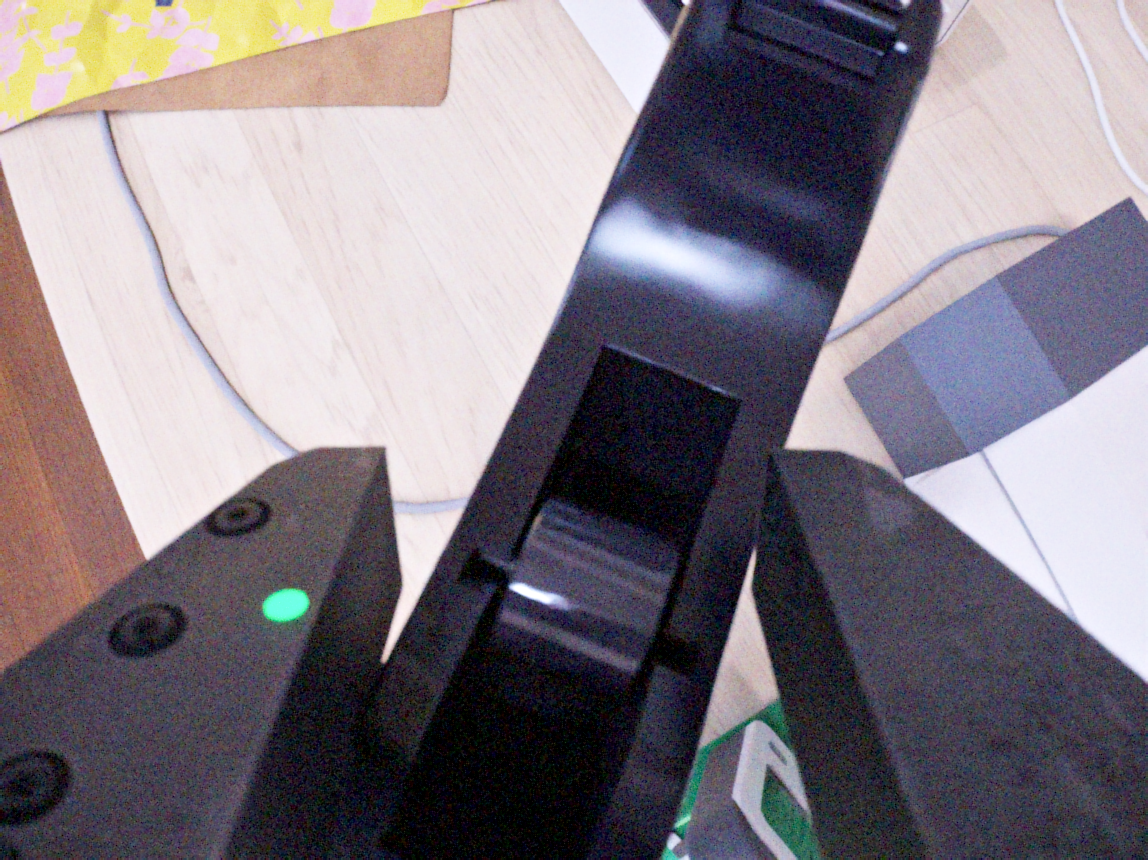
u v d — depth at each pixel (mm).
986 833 57
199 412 314
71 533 1037
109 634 77
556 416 125
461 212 337
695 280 130
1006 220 348
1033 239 346
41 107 335
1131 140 362
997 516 277
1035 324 251
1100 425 246
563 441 129
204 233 330
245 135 341
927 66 93
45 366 1085
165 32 348
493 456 121
